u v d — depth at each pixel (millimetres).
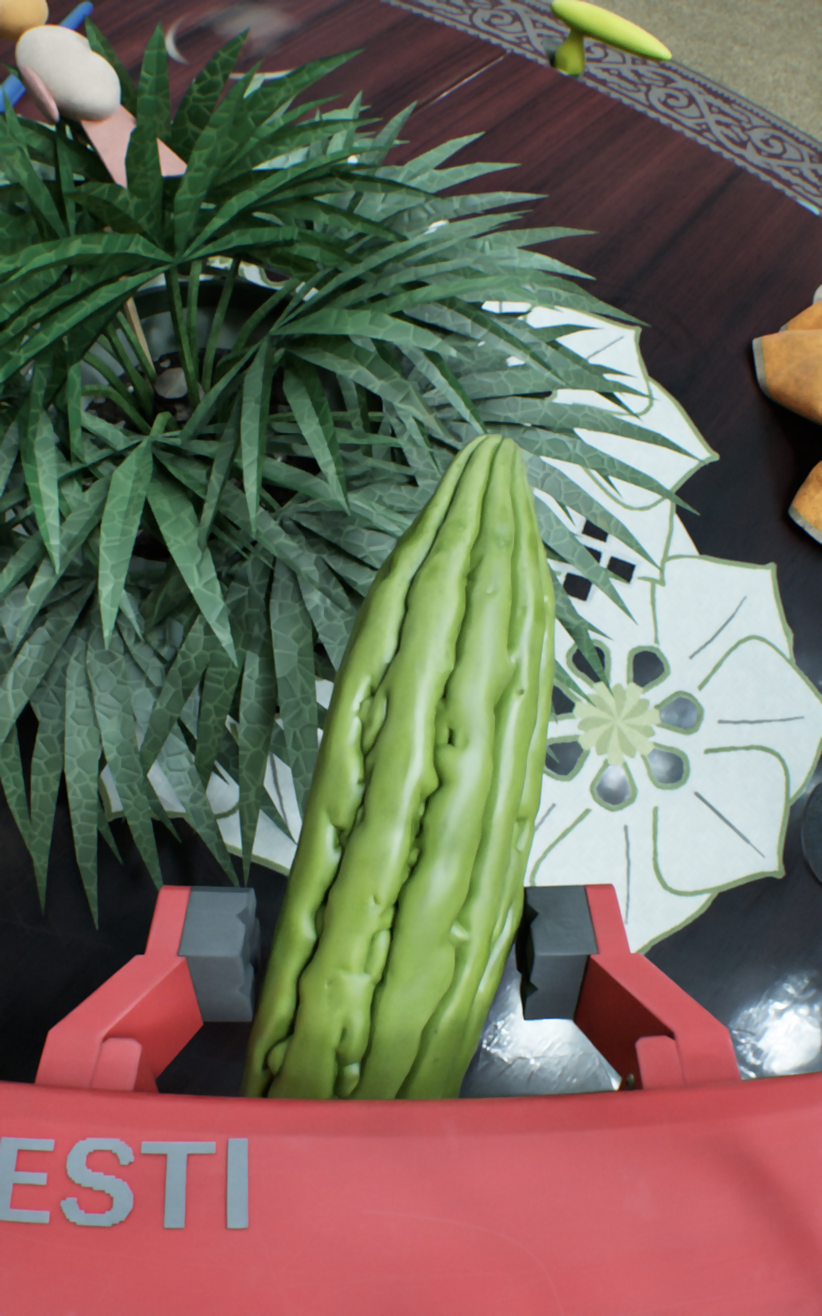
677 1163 99
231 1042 340
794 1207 92
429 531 144
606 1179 98
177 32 440
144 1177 99
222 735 265
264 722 249
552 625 147
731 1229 91
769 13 1256
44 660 252
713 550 381
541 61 1174
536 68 438
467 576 141
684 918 352
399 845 134
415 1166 101
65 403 214
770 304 408
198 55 435
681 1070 118
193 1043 339
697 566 378
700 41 1217
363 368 187
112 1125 105
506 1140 103
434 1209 96
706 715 366
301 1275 89
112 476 207
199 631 252
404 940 134
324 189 202
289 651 244
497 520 142
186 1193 97
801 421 395
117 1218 94
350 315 192
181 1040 145
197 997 146
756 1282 85
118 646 256
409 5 1199
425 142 421
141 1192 97
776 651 372
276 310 308
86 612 265
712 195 422
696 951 350
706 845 357
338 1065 140
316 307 230
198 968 141
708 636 373
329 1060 138
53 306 176
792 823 360
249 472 189
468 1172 100
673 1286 86
